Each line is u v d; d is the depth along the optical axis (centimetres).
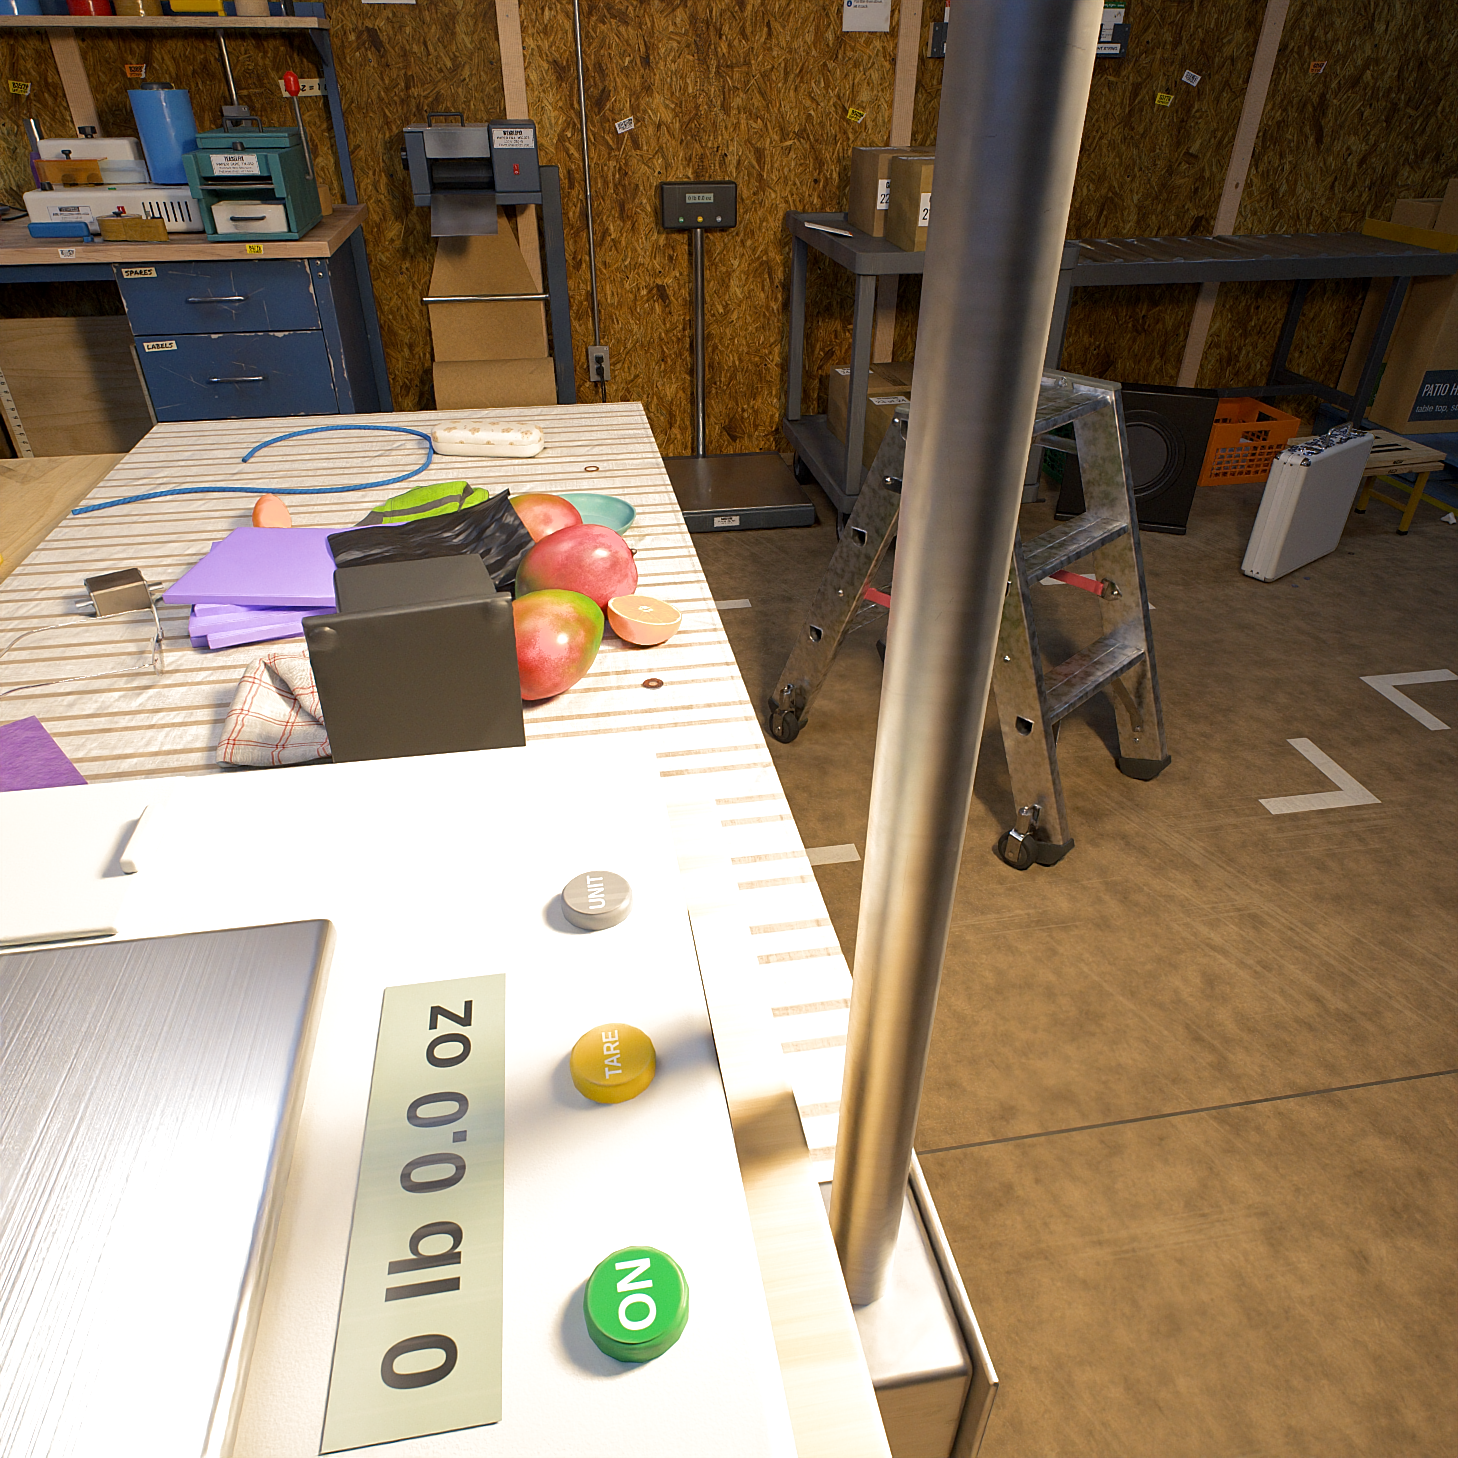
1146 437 319.0
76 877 23.4
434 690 56.4
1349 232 366.7
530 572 97.1
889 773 18.0
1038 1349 121.9
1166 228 364.3
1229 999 167.3
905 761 17.6
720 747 84.6
